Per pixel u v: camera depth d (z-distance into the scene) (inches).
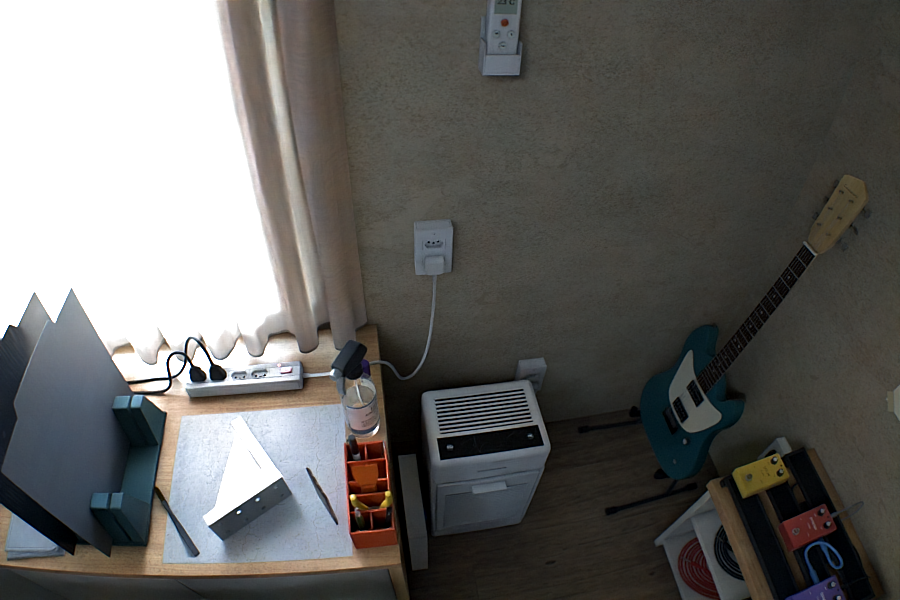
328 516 34.53
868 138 34.43
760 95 35.64
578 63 32.42
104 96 24.70
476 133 35.35
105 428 32.89
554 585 51.80
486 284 46.39
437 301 46.97
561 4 29.27
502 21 28.55
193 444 37.77
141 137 27.06
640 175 40.07
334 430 39.54
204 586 33.20
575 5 29.40
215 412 40.04
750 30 31.47
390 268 43.20
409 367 53.42
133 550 31.13
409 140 34.94
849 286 38.87
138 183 29.08
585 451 63.94
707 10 30.21
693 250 47.54
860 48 32.81
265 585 33.90
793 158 40.78
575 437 65.40
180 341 39.41
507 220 41.47
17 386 26.40
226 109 29.28
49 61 21.83
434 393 46.61
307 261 39.35
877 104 32.70
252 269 38.45
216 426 39.09
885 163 33.09
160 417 38.02
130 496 30.70
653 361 60.78
